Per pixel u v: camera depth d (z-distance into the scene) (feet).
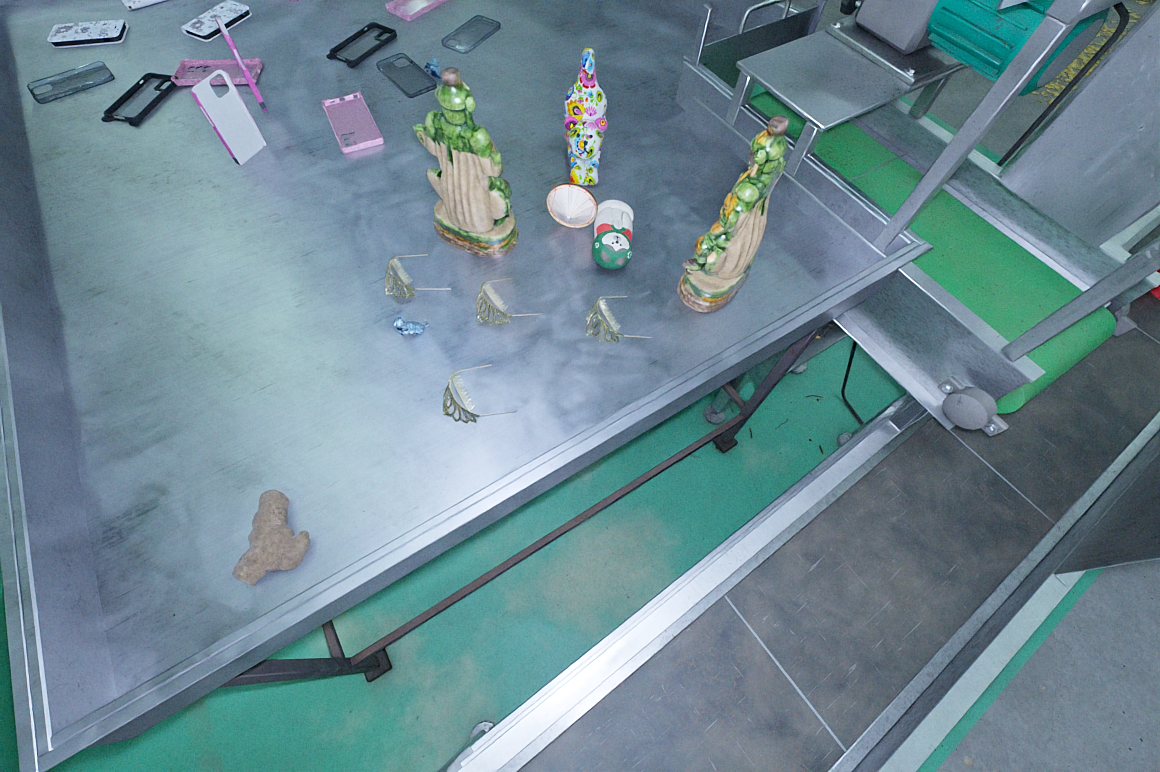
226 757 3.751
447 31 3.907
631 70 3.723
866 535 2.986
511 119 3.404
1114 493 3.055
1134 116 1.937
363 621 4.215
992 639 2.599
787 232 2.966
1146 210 2.029
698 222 2.985
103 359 2.426
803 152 2.852
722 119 3.257
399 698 3.960
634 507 4.744
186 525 2.064
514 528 4.619
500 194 2.496
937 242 3.052
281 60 3.659
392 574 1.978
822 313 2.345
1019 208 3.039
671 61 3.795
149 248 2.768
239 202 2.957
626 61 3.778
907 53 2.934
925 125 3.288
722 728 2.505
